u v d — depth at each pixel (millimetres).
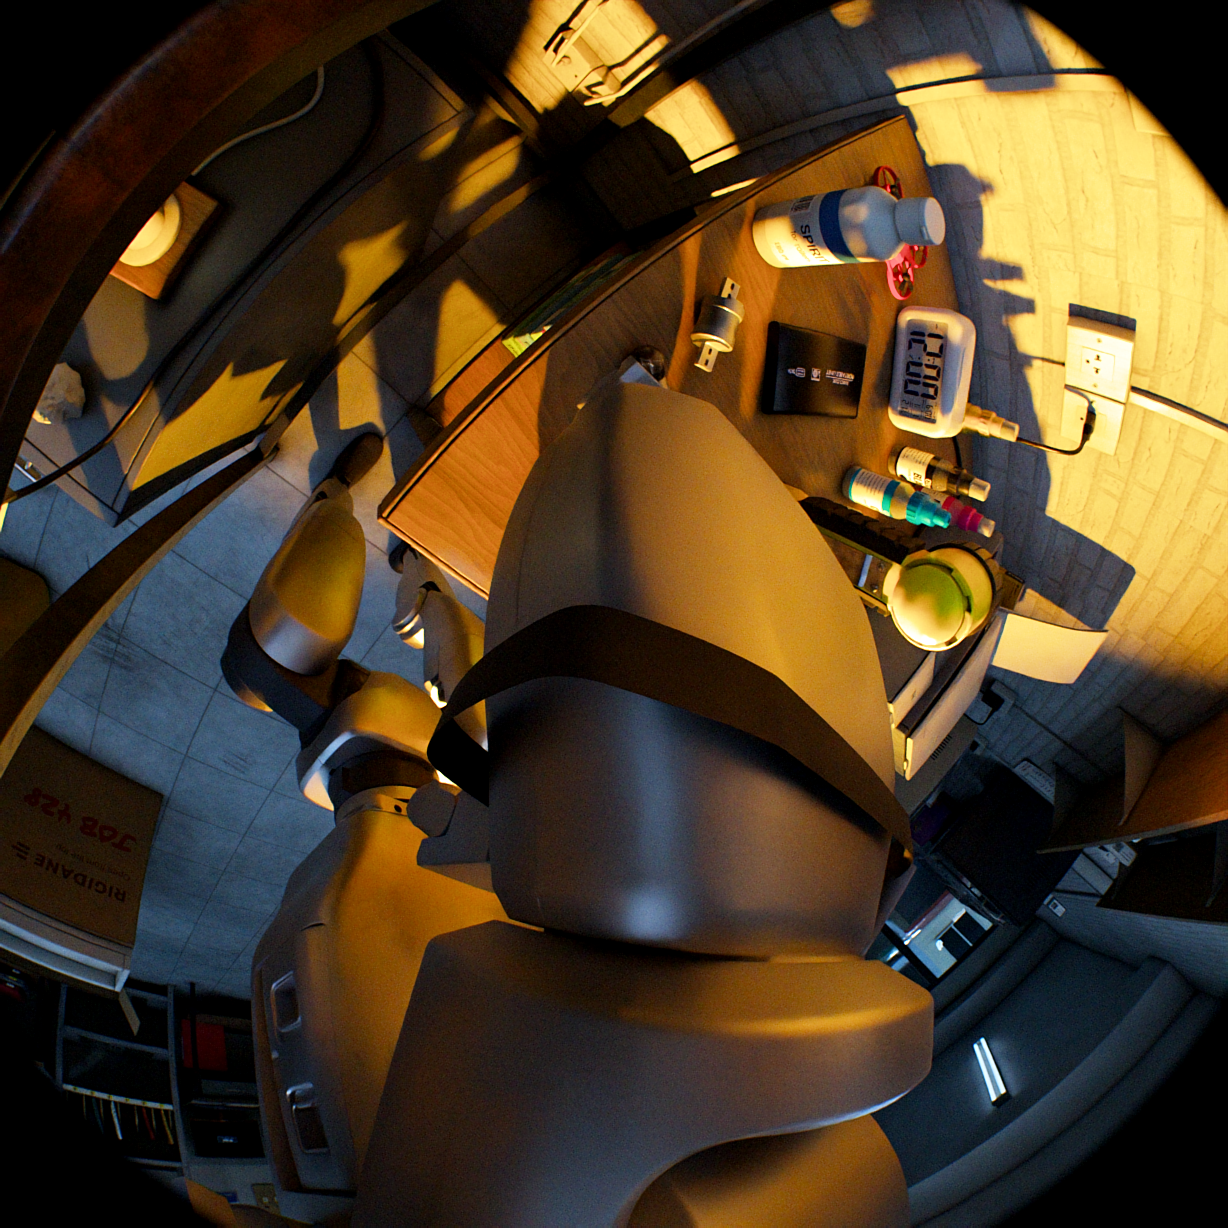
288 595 282
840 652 55
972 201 241
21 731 94
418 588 714
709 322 234
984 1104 975
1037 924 2247
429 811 97
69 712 611
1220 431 143
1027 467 468
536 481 63
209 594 759
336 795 264
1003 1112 662
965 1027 2059
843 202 164
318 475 786
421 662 1127
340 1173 51
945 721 592
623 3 215
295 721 295
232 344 248
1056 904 887
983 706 1143
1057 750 858
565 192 697
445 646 526
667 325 245
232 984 1402
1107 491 352
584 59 321
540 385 232
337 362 603
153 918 980
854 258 192
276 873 1212
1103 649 517
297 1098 80
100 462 203
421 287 696
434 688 498
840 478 398
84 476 197
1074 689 661
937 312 284
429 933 164
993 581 217
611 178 593
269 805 1079
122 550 225
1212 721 271
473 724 426
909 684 448
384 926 153
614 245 652
